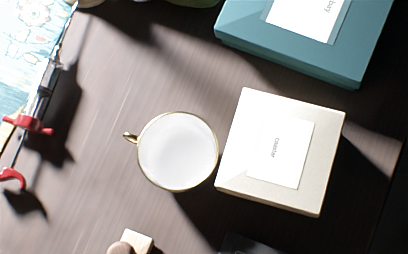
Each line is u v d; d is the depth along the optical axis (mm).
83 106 868
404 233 1100
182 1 857
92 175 844
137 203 829
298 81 850
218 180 762
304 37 807
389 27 856
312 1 817
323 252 793
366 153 818
